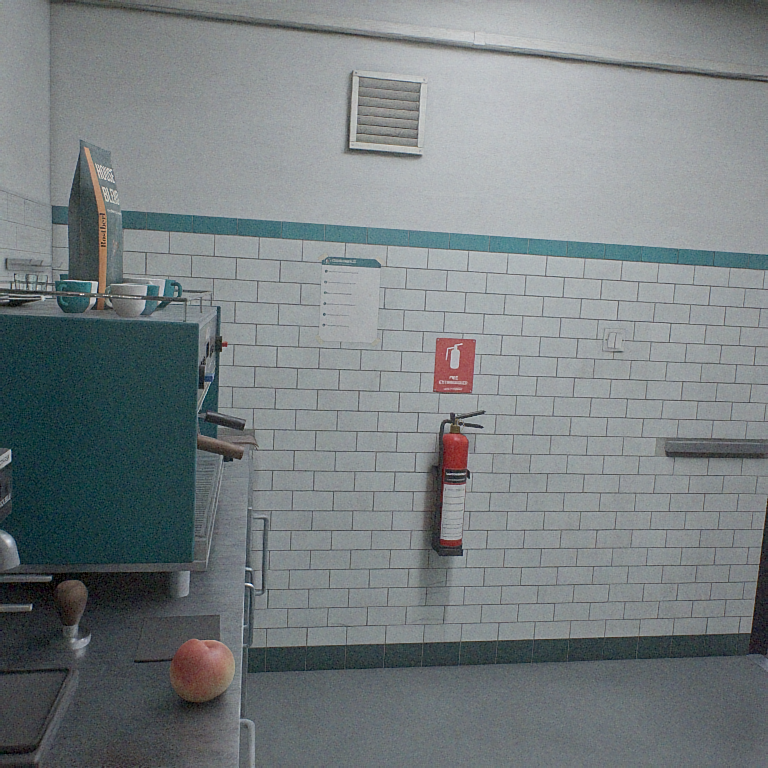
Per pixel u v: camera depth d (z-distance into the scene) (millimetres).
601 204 2760
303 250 2597
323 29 2500
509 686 2774
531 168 2697
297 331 2631
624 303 2823
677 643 3060
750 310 2915
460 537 2721
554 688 2777
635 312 2835
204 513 1391
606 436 2887
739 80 2785
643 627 3023
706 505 2997
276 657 2779
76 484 1193
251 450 2660
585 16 2657
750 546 3057
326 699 2620
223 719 941
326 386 2674
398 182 2624
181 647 976
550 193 2722
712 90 2773
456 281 2703
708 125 2788
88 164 1419
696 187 2813
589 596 2964
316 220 2594
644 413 2898
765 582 3096
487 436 2802
